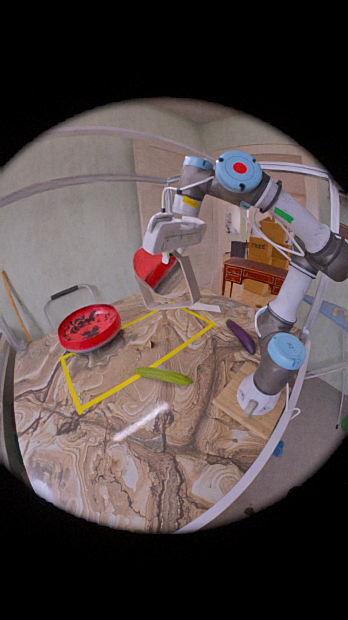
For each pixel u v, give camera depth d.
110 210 0.895
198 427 0.317
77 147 0.477
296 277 0.244
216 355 0.518
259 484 0.455
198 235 0.382
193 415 0.348
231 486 0.166
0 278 0.584
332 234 0.109
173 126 0.684
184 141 0.845
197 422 0.329
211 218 1.388
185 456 0.255
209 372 0.462
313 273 0.211
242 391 0.351
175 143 0.301
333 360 0.868
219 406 0.349
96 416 0.349
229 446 0.258
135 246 1.155
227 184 0.134
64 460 0.218
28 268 0.707
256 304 2.434
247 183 0.121
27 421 0.286
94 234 0.912
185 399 0.392
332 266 0.128
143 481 0.202
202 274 1.660
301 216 0.124
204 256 1.544
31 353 0.560
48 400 0.372
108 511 0.118
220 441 0.274
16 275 0.663
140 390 0.426
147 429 0.323
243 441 0.260
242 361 0.479
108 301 1.210
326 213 0.540
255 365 0.454
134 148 0.637
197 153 0.372
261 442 0.242
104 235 0.961
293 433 0.705
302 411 0.833
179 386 0.430
